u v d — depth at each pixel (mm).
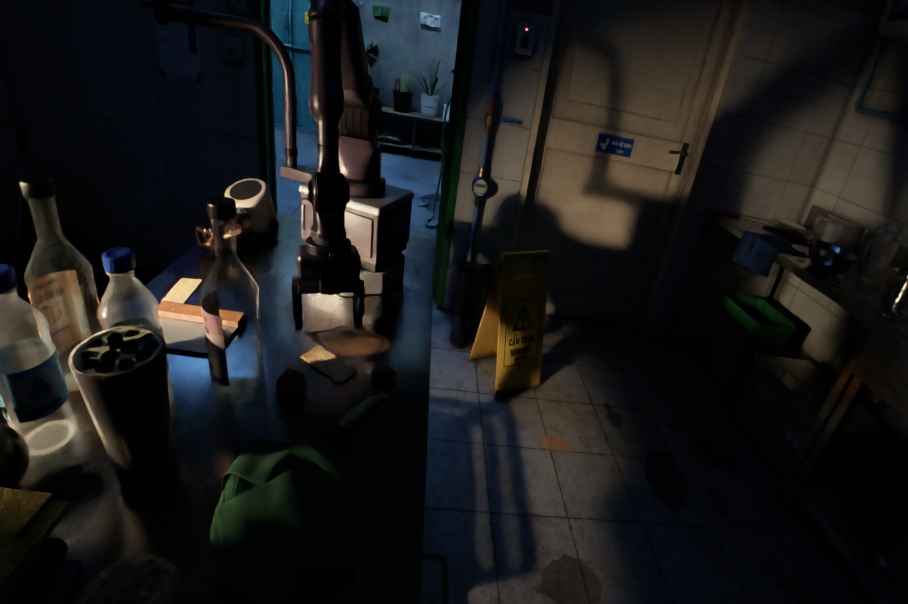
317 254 623
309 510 443
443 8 5674
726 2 2101
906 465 1613
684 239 2523
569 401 2094
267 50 2082
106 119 2104
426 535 1394
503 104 2177
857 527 1482
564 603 1278
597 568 1389
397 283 1007
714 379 2479
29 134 2107
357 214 881
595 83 2245
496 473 1655
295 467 508
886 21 1717
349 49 707
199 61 2024
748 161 2348
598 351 2527
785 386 1852
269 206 1080
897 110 1959
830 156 2323
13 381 443
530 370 2108
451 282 2568
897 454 1837
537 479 1662
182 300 803
